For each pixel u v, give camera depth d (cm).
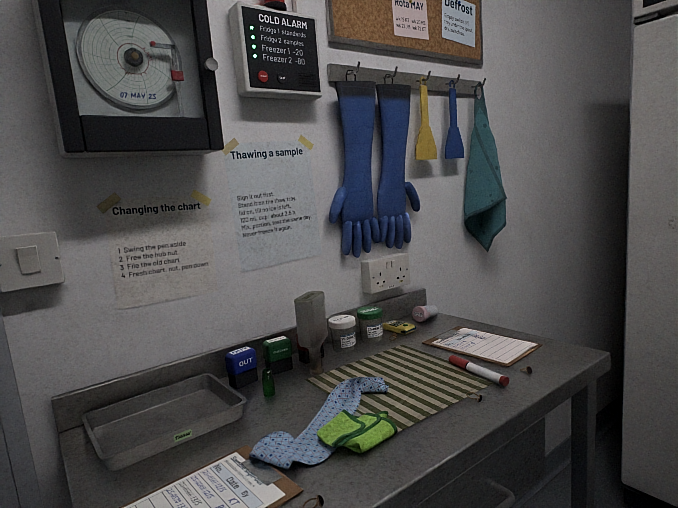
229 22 88.0
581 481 93.4
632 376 153.3
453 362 87.5
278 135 96.6
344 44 105.0
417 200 119.1
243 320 95.3
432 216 128.6
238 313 94.4
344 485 55.8
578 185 179.7
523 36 148.2
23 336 72.0
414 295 124.2
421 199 125.2
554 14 158.4
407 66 117.8
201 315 89.6
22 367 72.2
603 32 181.5
